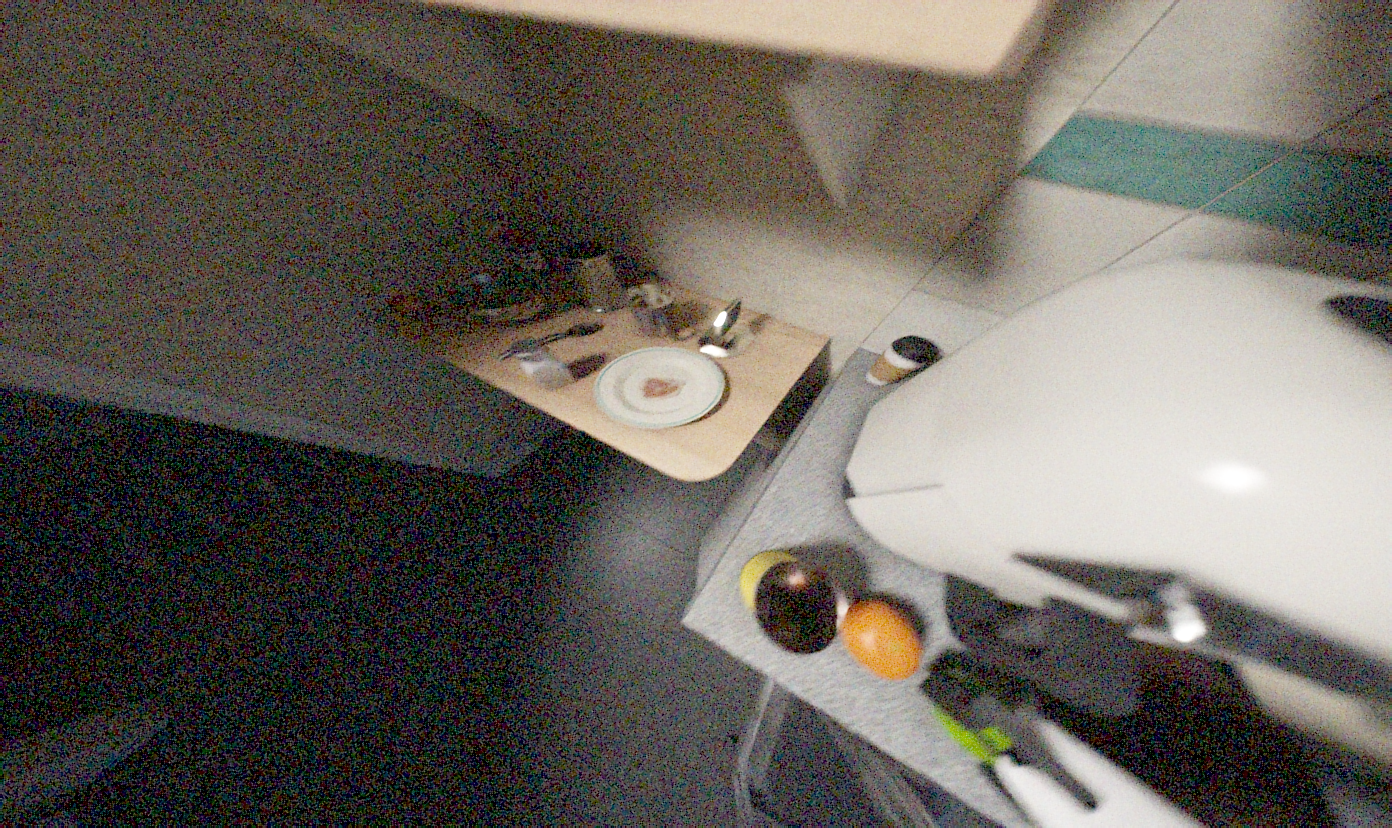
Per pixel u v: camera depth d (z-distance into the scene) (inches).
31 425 39.77
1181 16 7.14
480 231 24.41
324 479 42.67
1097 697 6.11
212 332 16.95
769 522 12.71
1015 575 7.21
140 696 28.67
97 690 28.69
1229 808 8.21
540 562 38.42
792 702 27.59
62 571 33.93
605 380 16.71
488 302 20.27
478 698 30.42
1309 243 9.02
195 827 24.53
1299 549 3.40
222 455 43.56
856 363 19.75
